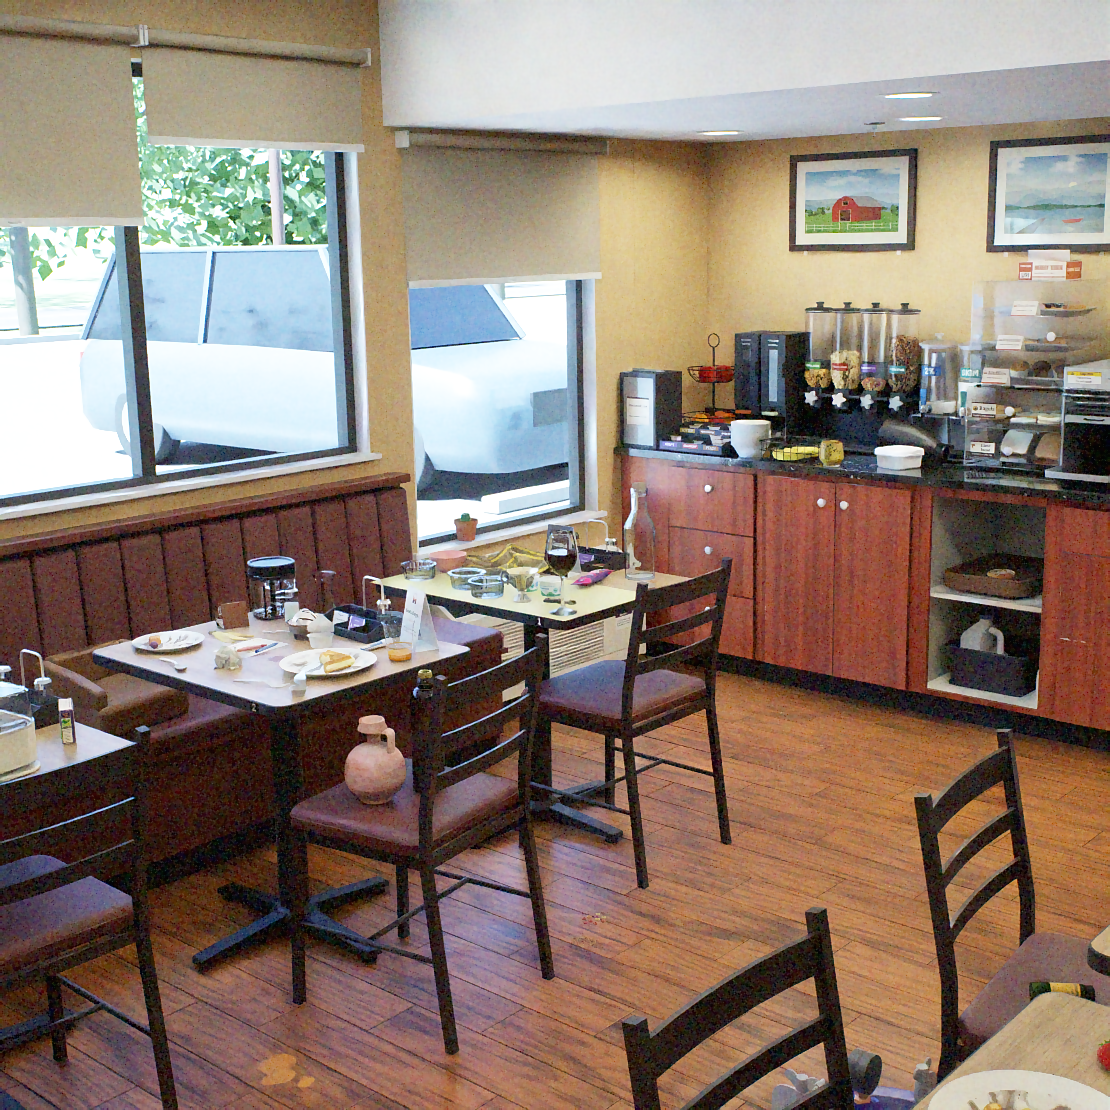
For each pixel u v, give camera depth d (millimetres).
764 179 6224
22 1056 3314
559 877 4183
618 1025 3395
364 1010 3483
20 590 4150
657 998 3511
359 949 3711
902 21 3767
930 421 5870
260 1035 3382
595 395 6024
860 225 5959
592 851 4355
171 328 11803
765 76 4049
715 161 6367
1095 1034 1901
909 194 5787
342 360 5114
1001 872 2680
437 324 11084
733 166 6313
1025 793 4734
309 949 3788
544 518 5971
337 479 5068
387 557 5150
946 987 2452
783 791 4795
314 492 4885
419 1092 3144
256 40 4563
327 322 10650
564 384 10379
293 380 10785
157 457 12068
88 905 2935
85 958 2865
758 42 4046
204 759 4178
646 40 4283
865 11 3828
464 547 5529
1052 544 5027
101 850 3962
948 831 4448
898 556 5394
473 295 11534
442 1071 3222
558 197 5703
